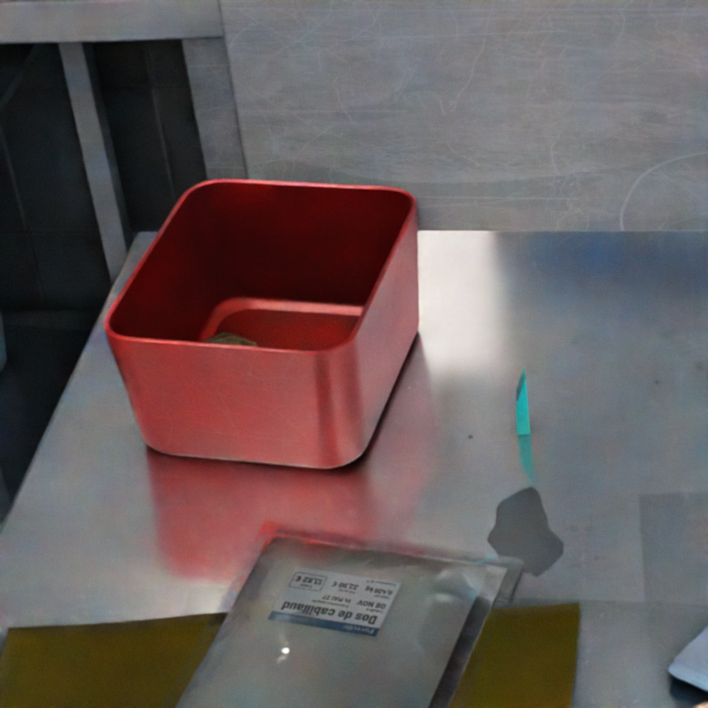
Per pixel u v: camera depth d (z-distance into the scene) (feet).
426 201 5.563
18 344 8.499
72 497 3.952
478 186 5.507
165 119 8.126
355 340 3.766
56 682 3.544
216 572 3.731
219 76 5.844
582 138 5.367
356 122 5.457
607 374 4.065
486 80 5.316
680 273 4.313
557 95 5.306
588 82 5.268
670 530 3.679
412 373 4.143
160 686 3.508
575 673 3.425
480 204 5.539
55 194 8.429
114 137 8.217
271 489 3.902
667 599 3.539
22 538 3.872
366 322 3.820
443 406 4.044
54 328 8.562
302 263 4.305
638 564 3.618
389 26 5.274
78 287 8.688
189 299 4.249
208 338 4.303
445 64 5.310
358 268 4.272
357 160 5.525
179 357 3.827
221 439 3.937
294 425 3.860
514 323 4.239
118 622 3.648
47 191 8.427
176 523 3.854
